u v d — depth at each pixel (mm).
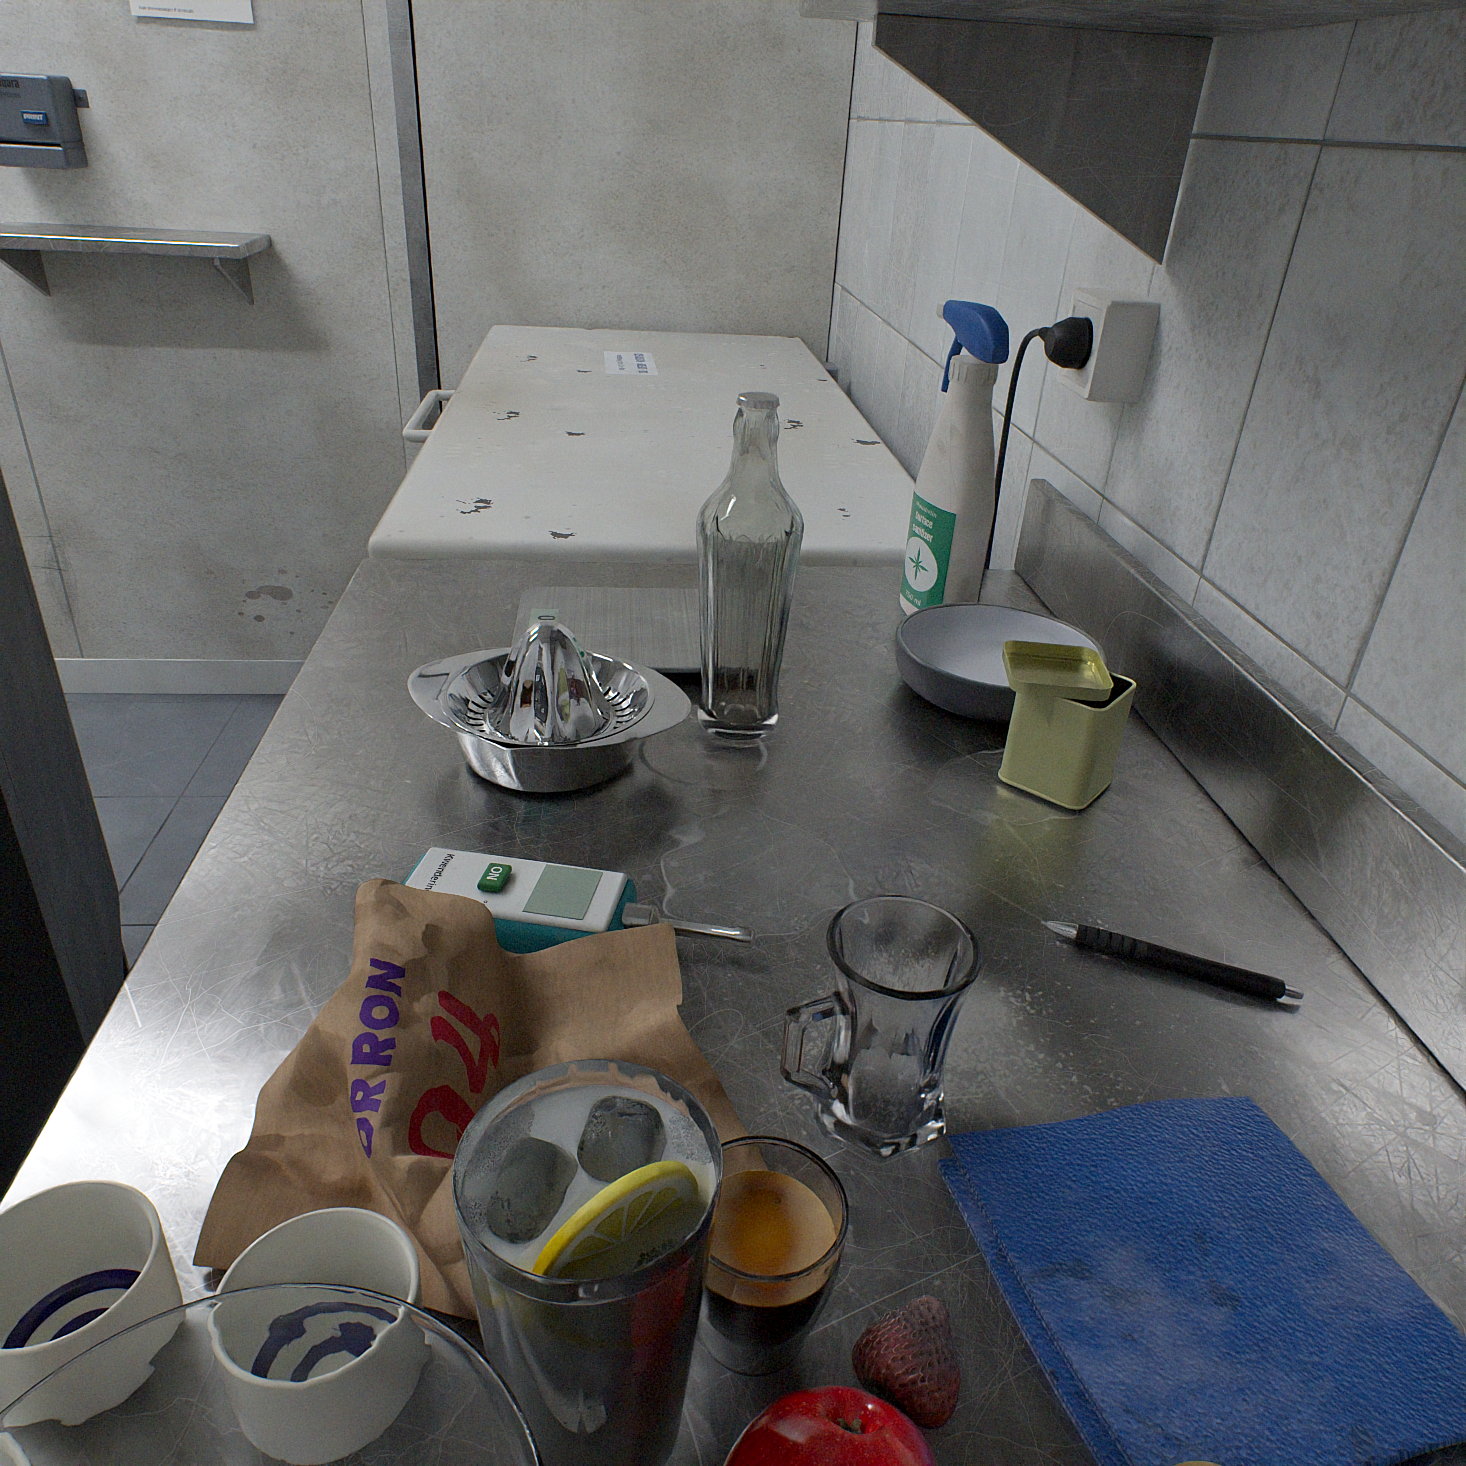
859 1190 483
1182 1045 571
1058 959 625
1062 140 852
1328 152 704
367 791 737
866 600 1079
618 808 735
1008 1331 430
